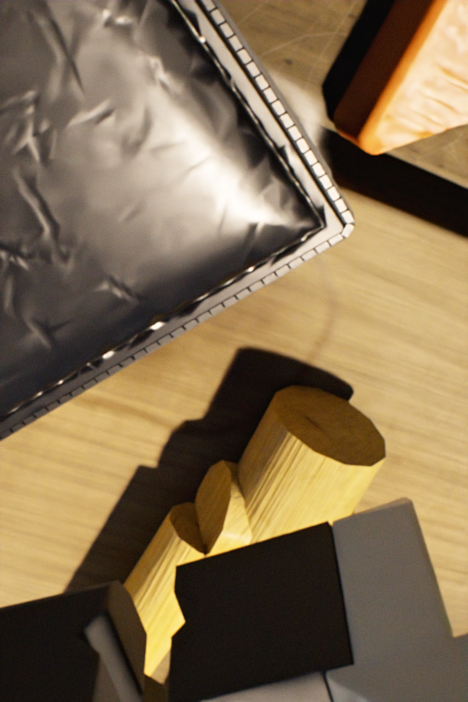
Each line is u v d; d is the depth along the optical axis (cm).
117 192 16.4
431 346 21.4
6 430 19.1
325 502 20.5
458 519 24.1
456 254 20.2
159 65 15.4
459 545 24.5
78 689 6.1
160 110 15.7
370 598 5.9
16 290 17.2
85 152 16.0
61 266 17.0
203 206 16.6
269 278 17.9
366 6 17.4
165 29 15.2
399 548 6.2
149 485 23.0
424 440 22.7
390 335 21.2
